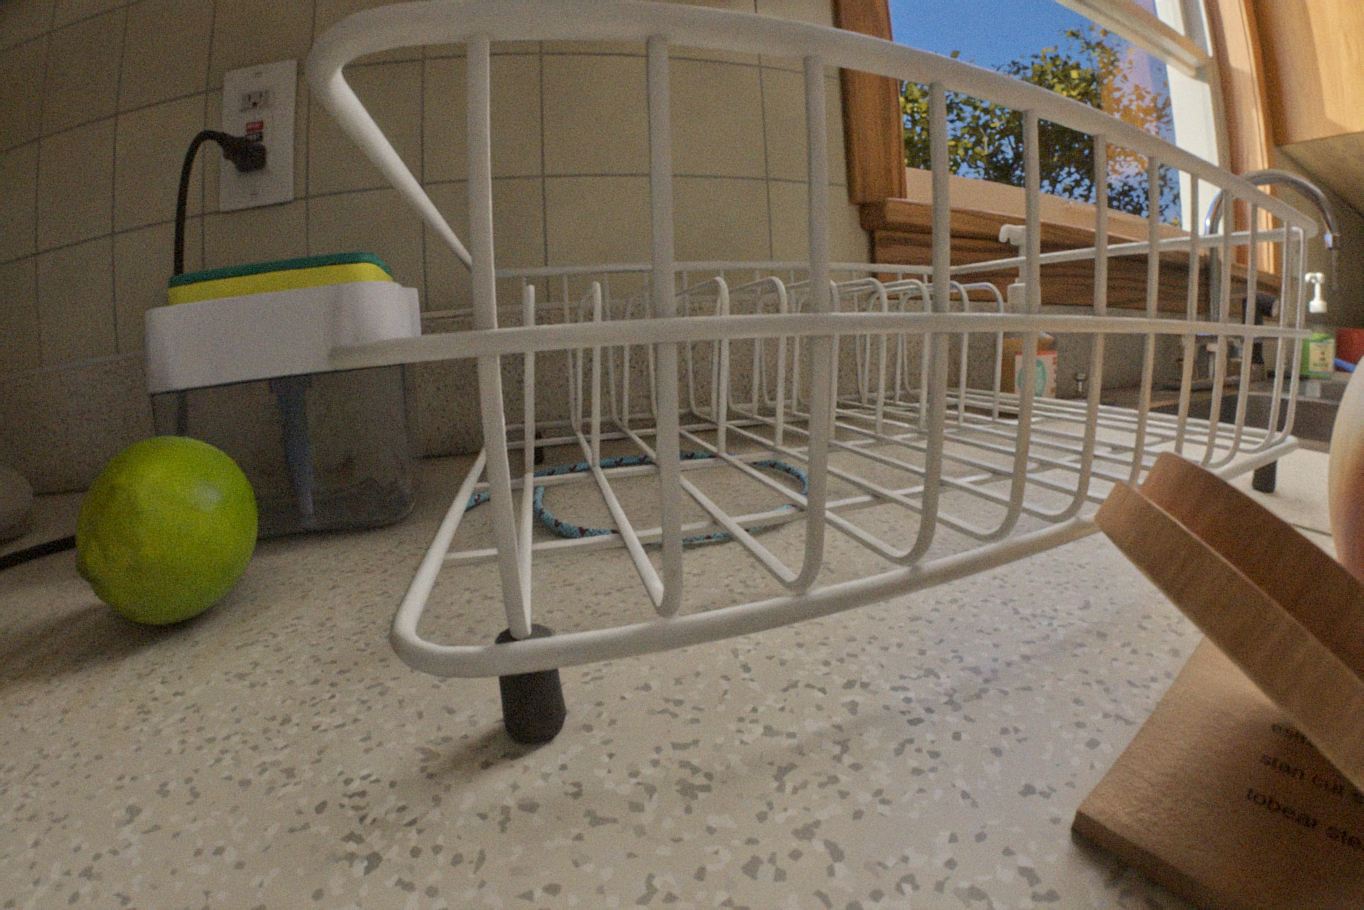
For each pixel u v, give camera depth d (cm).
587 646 9.6
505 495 8.9
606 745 10.3
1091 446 12.7
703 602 16.4
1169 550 5.5
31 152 28.3
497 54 39.7
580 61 41.5
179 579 12.5
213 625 14.2
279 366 21.2
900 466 21.4
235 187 34.8
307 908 5.9
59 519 24.8
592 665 13.2
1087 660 10.9
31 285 30.1
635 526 23.7
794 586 11.5
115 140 31.2
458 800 8.6
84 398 32.2
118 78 30.3
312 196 37.3
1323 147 69.1
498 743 10.3
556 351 42.9
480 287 8.2
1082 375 48.9
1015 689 10.5
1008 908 5.7
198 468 13.8
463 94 39.5
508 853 7.6
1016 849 6.6
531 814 8.4
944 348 10.6
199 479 13.6
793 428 31.2
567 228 43.1
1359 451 5.6
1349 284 98.9
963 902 6.0
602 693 12.1
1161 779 6.6
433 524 24.9
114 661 11.3
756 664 12.9
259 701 10.8
